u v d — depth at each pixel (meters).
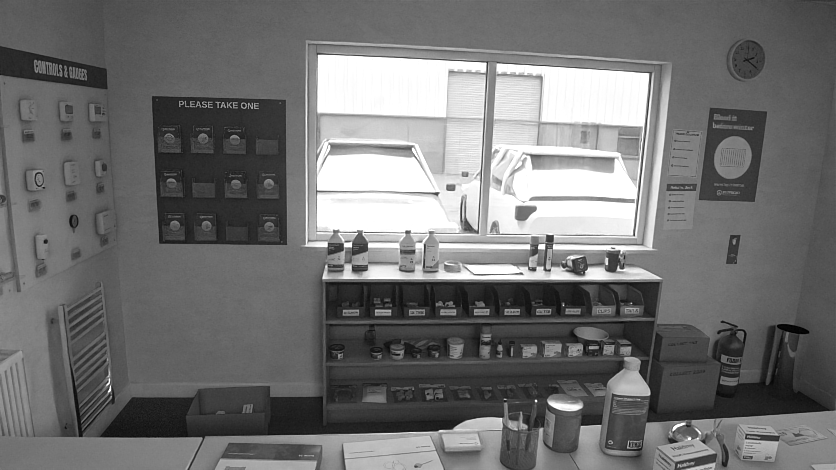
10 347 2.070
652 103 3.361
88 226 2.681
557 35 3.097
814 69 3.318
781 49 3.267
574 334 3.481
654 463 1.108
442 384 3.332
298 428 2.994
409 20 2.990
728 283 3.552
